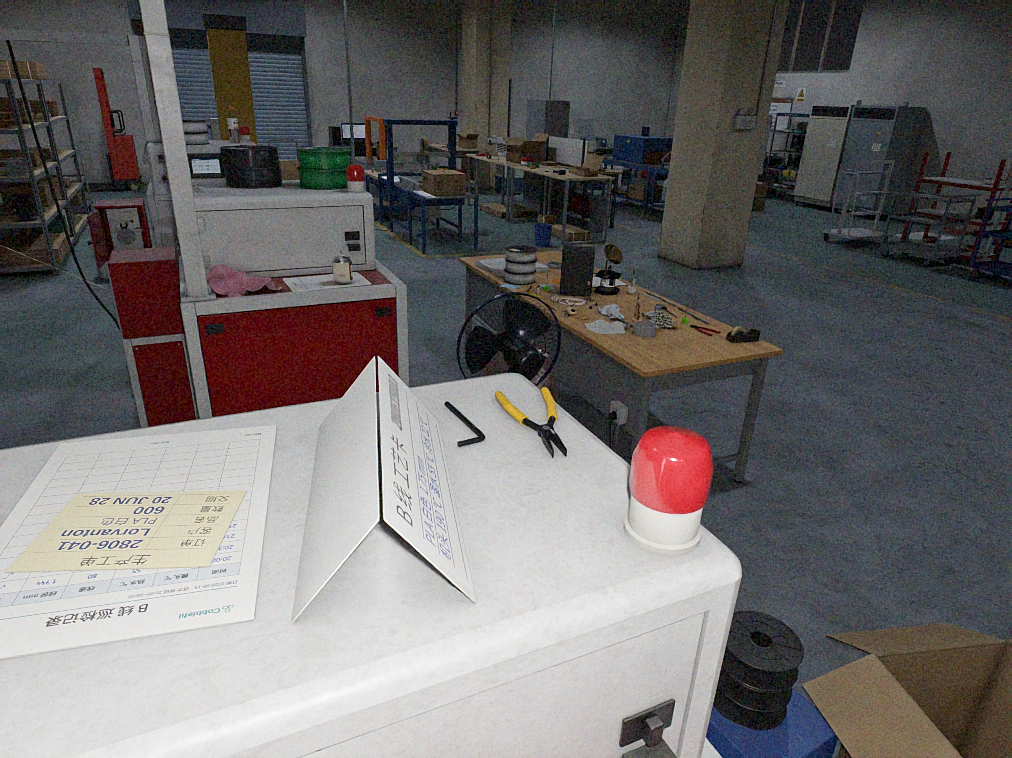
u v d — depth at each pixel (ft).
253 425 2.360
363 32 43.179
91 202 34.499
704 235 24.686
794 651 5.268
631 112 53.652
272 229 7.435
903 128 35.633
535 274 13.875
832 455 12.113
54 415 12.557
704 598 1.733
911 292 23.059
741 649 5.269
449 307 19.687
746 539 9.697
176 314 8.761
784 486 11.076
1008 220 25.161
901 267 26.637
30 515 1.824
